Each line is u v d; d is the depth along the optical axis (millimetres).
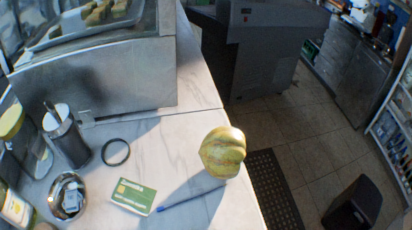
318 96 2114
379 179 1309
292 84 2222
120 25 359
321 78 2296
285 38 1320
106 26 348
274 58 1554
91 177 347
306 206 1215
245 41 1197
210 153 324
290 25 1205
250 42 1337
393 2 1123
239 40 1174
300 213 1182
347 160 1486
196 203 336
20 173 312
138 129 442
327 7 2010
